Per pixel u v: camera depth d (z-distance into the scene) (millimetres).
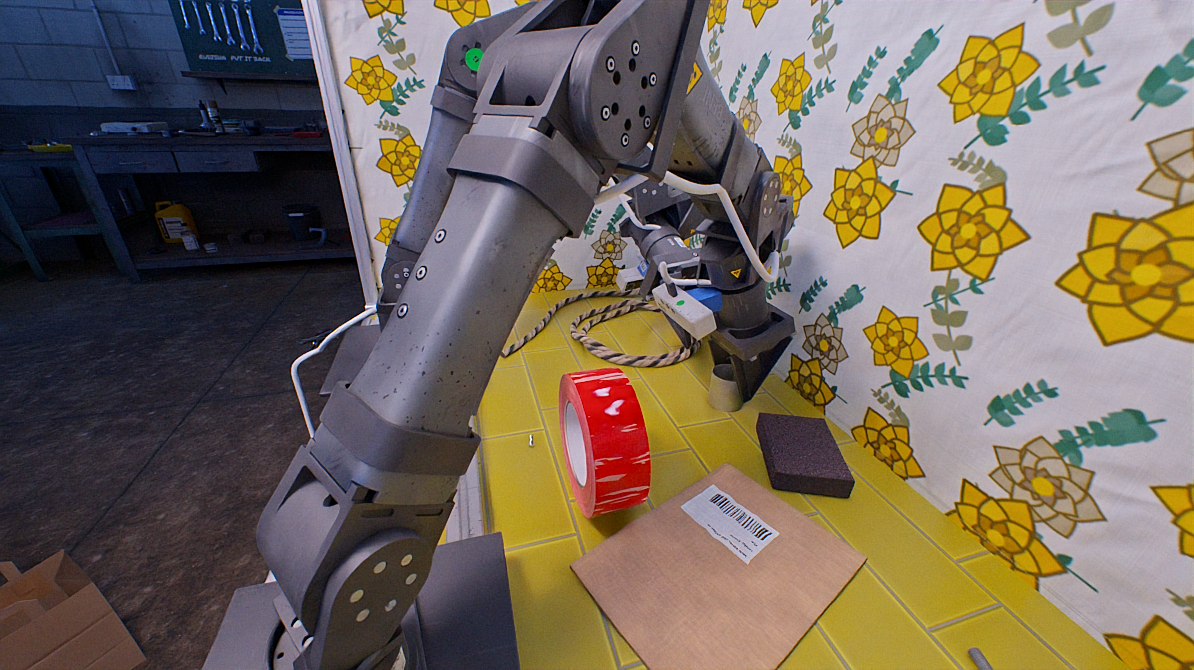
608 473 369
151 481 1490
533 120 217
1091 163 316
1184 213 278
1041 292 351
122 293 2886
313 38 658
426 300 222
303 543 203
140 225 3456
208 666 281
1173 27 274
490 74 247
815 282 576
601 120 222
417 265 235
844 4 493
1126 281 306
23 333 2383
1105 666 325
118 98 3123
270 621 306
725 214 445
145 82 3128
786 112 594
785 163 605
